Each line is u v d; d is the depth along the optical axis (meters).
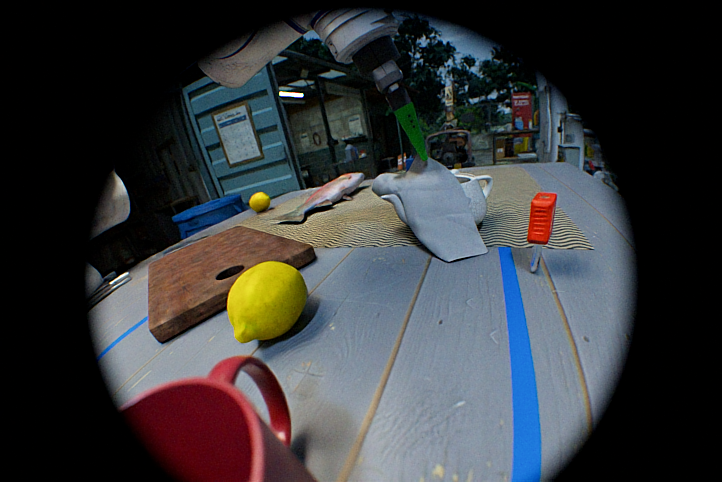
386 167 9.594
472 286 0.258
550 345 0.172
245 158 2.859
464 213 0.328
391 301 0.264
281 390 0.142
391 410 0.158
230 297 0.217
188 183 3.299
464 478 0.114
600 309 0.188
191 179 3.185
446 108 4.129
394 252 0.372
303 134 8.276
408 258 0.345
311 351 0.221
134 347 0.281
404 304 0.255
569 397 0.135
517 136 5.730
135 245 4.364
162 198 3.780
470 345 0.191
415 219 0.334
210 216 2.018
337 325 0.246
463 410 0.147
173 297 0.318
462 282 0.268
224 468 0.108
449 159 3.693
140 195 3.526
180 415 0.087
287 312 0.222
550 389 0.143
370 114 8.521
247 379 0.205
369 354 0.205
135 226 4.342
